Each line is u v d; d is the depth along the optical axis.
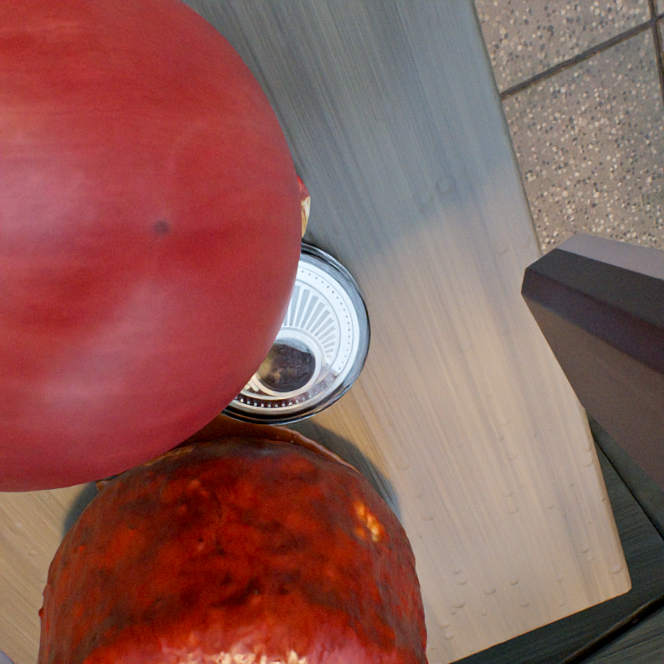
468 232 0.144
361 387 0.160
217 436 0.160
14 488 0.080
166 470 0.142
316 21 0.120
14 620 0.183
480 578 0.200
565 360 0.072
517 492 0.184
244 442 0.150
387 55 0.124
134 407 0.074
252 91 0.086
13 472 0.075
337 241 0.141
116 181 0.065
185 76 0.073
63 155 0.062
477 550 0.193
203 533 0.129
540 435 0.175
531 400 0.169
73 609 0.130
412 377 0.161
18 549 0.171
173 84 0.071
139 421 0.076
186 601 0.119
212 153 0.073
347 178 0.135
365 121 0.130
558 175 1.026
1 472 0.074
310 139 0.130
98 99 0.065
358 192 0.137
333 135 0.130
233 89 0.080
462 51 0.126
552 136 0.995
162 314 0.070
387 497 0.179
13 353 0.064
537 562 0.199
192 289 0.072
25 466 0.074
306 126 0.129
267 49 0.121
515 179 0.140
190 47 0.076
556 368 0.165
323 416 0.163
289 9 0.118
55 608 0.137
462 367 0.161
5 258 0.061
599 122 0.993
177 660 0.114
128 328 0.068
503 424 0.172
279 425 0.162
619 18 0.924
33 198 0.061
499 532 0.191
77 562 0.138
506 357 0.161
